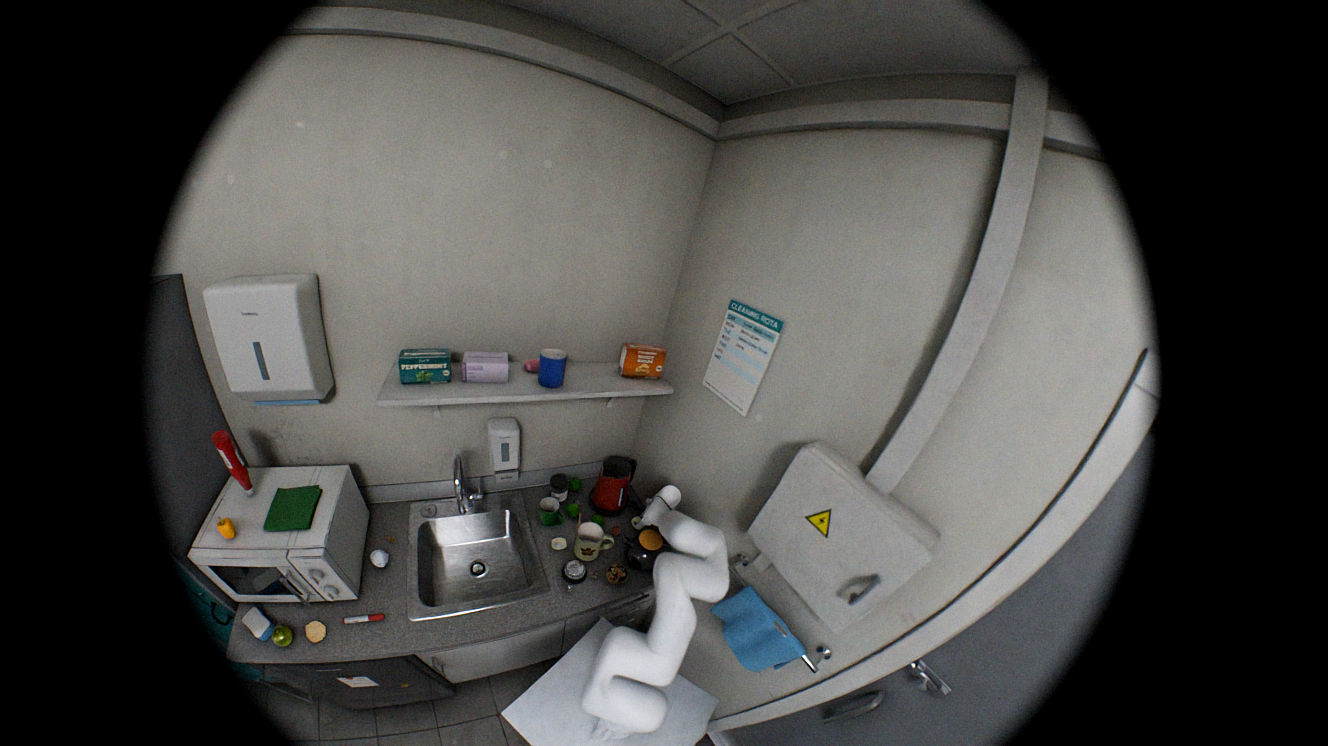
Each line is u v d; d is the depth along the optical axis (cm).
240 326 34.4
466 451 99.1
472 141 55.6
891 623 43.7
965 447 37.3
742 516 84.5
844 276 57.3
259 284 35.0
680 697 58.5
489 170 61.8
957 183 33.4
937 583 37.7
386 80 36.3
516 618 71.7
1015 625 24.9
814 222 61.7
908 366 47.0
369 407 72.9
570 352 102.1
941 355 38.8
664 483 119.6
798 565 56.5
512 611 73.3
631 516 122.5
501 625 68.2
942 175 35.3
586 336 102.2
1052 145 16.3
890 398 50.3
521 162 64.6
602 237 87.2
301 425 61.0
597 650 67.3
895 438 46.2
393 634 52.3
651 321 112.5
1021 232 24.3
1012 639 24.3
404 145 47.6
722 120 82.1
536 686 53.6
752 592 70.7
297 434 61.0
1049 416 24.7
